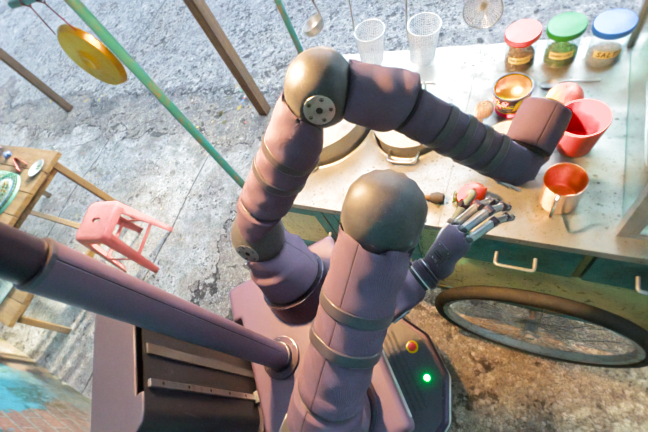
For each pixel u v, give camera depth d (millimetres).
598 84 924
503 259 958
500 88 981
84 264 362
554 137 533
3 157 2448
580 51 987
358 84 441
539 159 545
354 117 464
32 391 1950
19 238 313
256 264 720
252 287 897
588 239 773
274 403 747
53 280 334
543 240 805
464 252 649
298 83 437
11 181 2144
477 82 1070
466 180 941
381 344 429
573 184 818
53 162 2176
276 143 508
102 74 880
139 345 662
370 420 637
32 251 320
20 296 2177
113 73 859
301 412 448
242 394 722
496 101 950
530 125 537
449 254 659
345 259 388
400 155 1060
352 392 427
